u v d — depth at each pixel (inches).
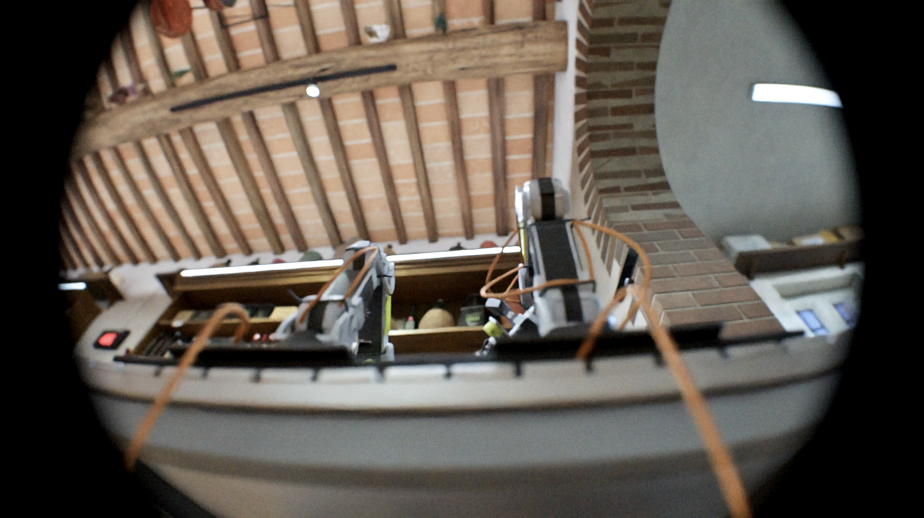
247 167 107.98
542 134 98.60
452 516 16.33
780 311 78.81
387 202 115.44
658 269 48.59
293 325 17.99
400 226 117.82
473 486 9.73
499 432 9.75
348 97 96.59
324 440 9.94
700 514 17.42
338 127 101.12
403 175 109.90
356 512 16.59
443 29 70.04
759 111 77.78
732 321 39.51
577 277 19.02
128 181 109.05
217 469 10.20
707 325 11.26
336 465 9.32
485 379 10.78
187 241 123.77
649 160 66.63
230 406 10.89
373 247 24.08
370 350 27.79
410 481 9.64
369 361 12.33
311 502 16.11
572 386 10.27
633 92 66.04
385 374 11.30
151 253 129.03
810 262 87.89
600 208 64.45
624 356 11.61
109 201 116.65
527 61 77.59
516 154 105.17
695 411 7.02
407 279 92.04
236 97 81.89
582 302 16.97
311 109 98.48
